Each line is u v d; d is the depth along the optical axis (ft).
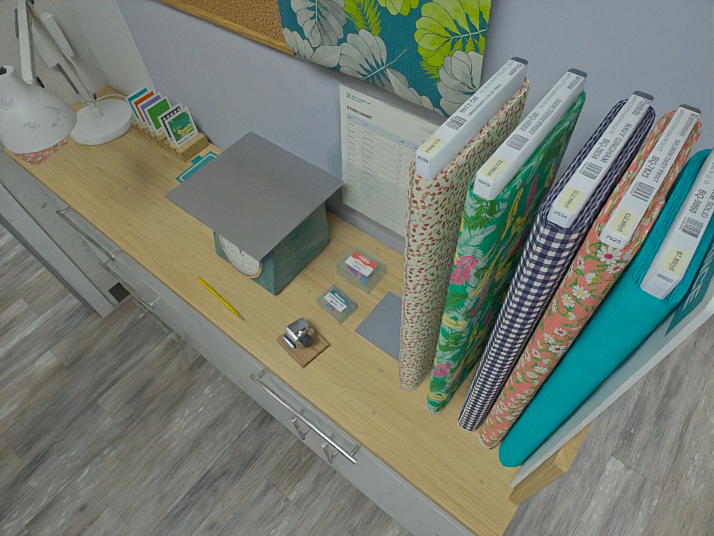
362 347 3.090
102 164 4.274
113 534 5.030
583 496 5.015
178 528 5.039
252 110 3.540
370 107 2.636
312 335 3.018
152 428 5.688
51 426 5.759
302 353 3.037
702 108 1.596
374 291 3.334
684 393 5.591
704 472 5.075
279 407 4.468
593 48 1.696
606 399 1.424
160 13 3.436
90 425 5.744
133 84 4.667
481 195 1.317
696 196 1.241
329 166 3.385
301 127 3.274
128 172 4.191
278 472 5.327
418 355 2.486
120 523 5.091
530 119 1.395
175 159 4.256
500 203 1.328
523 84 1.711
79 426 5.743
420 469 2.638
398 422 2.796
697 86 1.560
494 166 1.286
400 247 3.516
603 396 1.495
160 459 5.471
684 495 4.957
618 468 5.155
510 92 1.640
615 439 5.335
